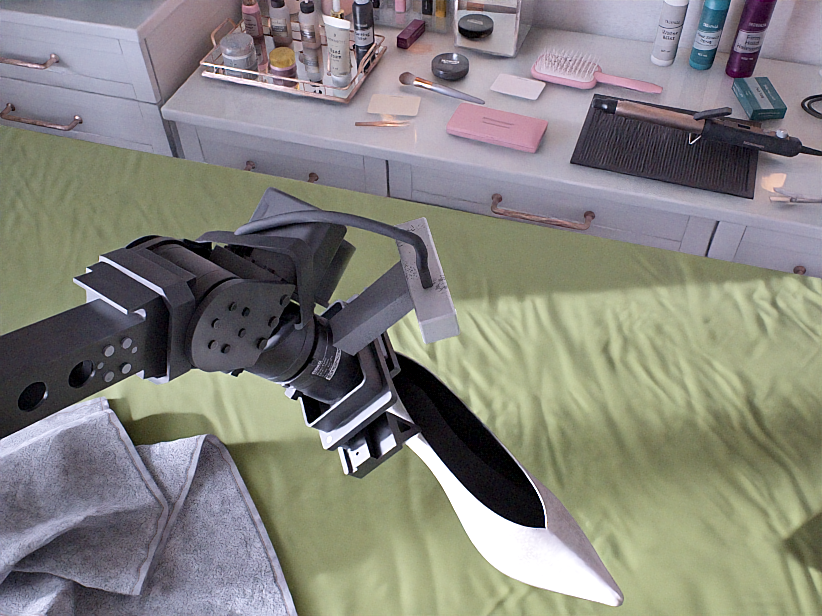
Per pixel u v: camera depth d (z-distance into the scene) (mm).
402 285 534
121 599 696
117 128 1579
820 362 864
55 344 388
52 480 743
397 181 1422
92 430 793
